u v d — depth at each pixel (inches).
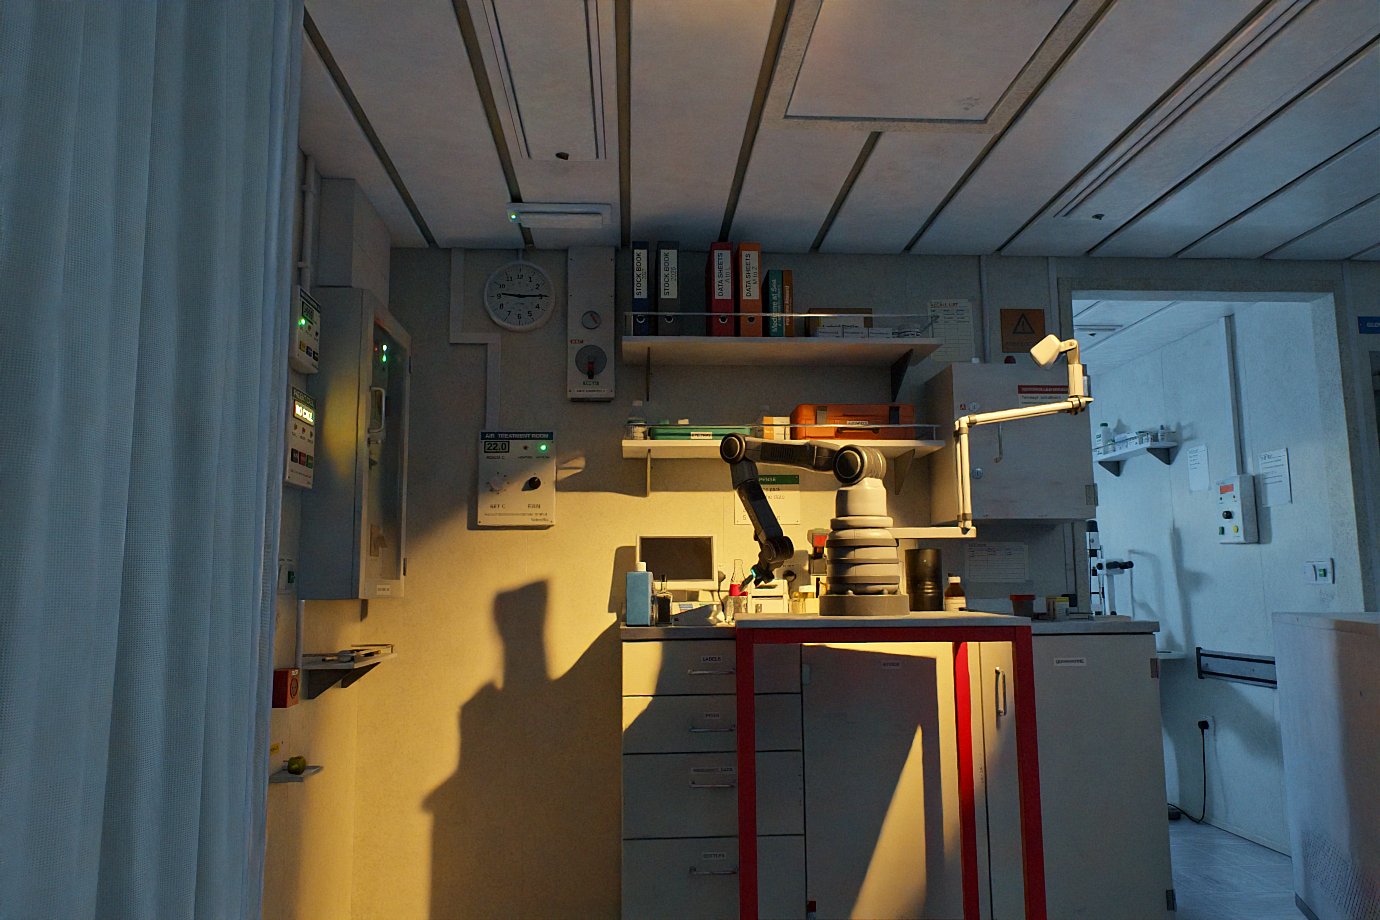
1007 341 130.54
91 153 18.47
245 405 27.17
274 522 35.10
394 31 77.91
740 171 106.33
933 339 117.67
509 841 118.19
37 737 16.70
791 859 100.39
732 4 74.77
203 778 24.93
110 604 18.32
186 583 22.18
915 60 83.11
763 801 100.96
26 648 16.27
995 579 126.26
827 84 86.92
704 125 94.19
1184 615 176.19
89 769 17.76
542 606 122.09
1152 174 104.31
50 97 17.20
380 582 106.31
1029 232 123.48
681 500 124.99
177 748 21.73
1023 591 126.41
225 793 25.61
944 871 101.25
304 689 99.65
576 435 125.19
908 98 89.55
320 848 104.75
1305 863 108.23
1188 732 174.95
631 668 101.83
